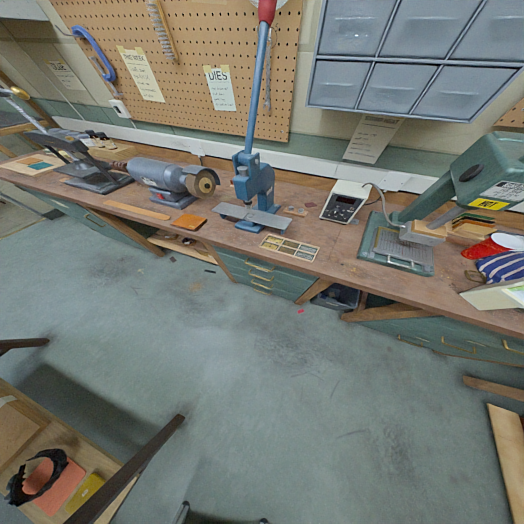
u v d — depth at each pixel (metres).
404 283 0.504
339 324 1.212
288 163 0.749
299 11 0.398
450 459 0.823
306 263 0.545
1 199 2.084
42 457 0.691
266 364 1.055
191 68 0.570
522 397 0.780
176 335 1.152
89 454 0.698
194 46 0.518
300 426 0.887
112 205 0.714
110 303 1.284
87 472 0.669
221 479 0.776
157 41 0.538
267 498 0.745
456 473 0.796
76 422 0.884
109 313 1.238
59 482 0.651
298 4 0.390
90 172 0.715
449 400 0.960
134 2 0.479
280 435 0.865
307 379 1.011
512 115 0.424
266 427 0.883
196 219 0.643
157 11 0.467
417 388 0.992
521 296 0.397
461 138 0.508
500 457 0.802
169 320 1.213
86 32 0.571
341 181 0.572
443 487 0.771
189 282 1.405
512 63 0.305
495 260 0.514
